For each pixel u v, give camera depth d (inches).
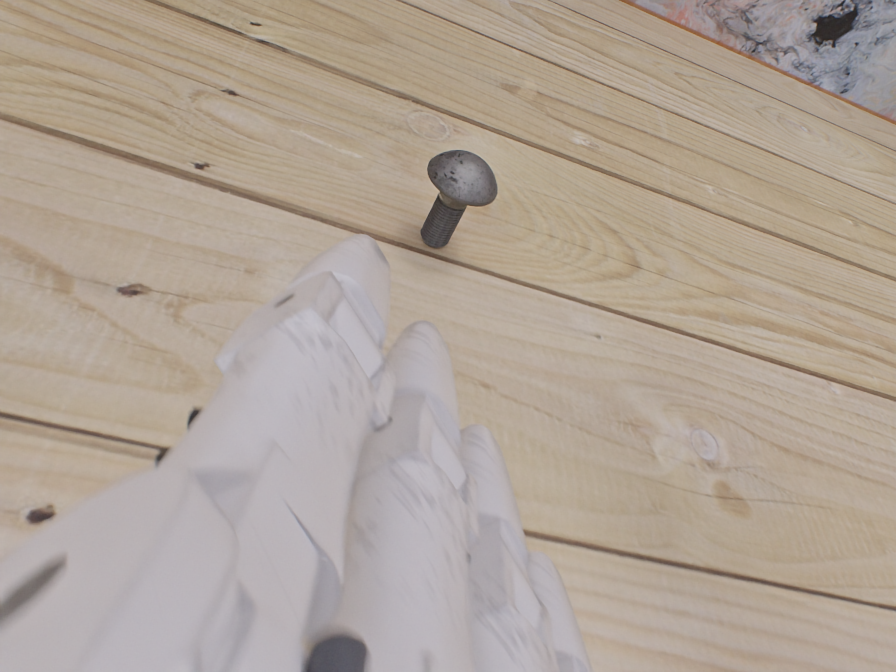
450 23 18.03
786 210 18.39
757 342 13.54
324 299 2.54
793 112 24.39
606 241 13.87
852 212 20.16
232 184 10.74
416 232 11.71
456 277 11.33
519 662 2.67
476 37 18.08
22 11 11.57
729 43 26.31
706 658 8.40
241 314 9.14
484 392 9.88
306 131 12.41
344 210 11.36
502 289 11.59
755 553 9.84
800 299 15.40
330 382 2.17
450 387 3.89
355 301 3.10
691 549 9.44
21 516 6.55
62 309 8.17
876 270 18.06
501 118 15.62
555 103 17.26
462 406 9.55
